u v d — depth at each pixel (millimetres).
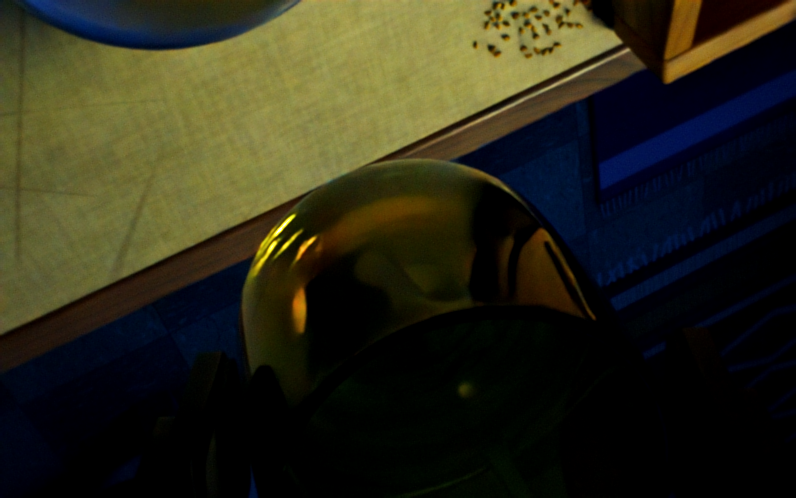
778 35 1892
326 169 401
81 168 359
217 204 391
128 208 377
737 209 2173
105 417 1828
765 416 214
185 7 233
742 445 195
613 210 2020
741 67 1906
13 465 1812
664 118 1909
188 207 387
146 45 225
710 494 201
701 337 224
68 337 402
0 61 325
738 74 1914
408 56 384
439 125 410
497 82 408
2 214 358
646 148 1940
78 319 398
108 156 360
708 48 392
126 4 229
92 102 345
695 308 2332
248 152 382
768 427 211
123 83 345
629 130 1893
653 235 2120
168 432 222
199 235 397
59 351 1696
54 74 334
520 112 422
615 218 2040
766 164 2120
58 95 339
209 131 370
